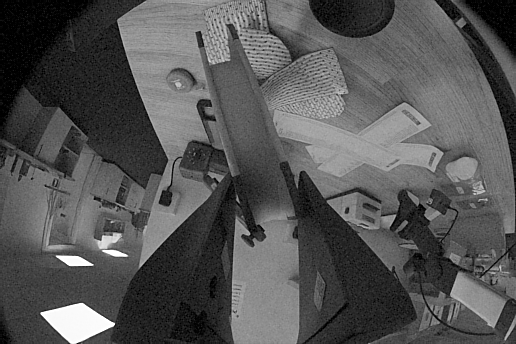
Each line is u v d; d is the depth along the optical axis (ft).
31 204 3.545
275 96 0.774
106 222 11.577
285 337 2.236
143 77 0.666
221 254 0.230
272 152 0.267
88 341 2.490
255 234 1.611
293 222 2.402
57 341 1.684
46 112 2.533
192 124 1.171
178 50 0.528
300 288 0.299
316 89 0.697
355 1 0.167
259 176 0.296
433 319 2.921
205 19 0.376
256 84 0.235
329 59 0.527
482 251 3.542
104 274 7.226
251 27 0.422
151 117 1.076
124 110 4.420
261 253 2.222
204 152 1.423
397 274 3.142
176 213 1.907
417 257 1.229
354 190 1.728
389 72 0.499
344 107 0.785
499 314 0.391
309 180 0.269
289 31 0.440
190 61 0.606
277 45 0.486
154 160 9.064
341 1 0.178
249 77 0.233
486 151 0.575
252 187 0.307
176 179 1.927
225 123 0.243
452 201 1.300
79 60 1.658
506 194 0.750
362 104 0.736
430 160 0.900
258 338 2.109
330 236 0.186
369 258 0.166
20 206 2.786
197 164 1.398
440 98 0.487
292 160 1.507
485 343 4.523
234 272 2.089
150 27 0.360
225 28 0.420
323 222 0.201
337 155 1.263
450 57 0.282
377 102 0.687
